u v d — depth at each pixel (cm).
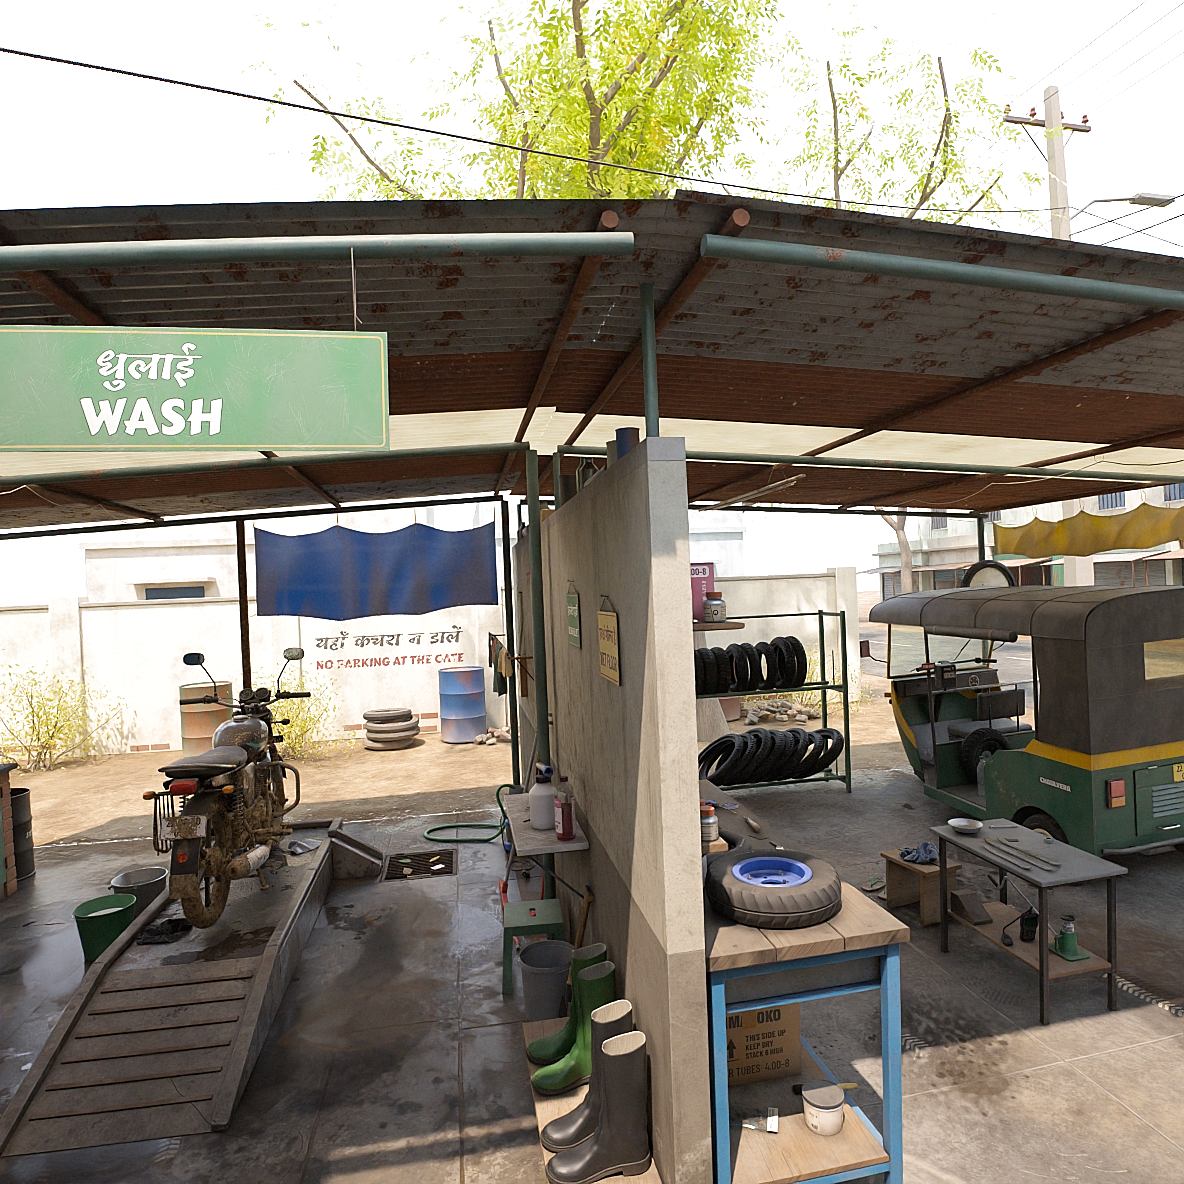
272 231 151.9
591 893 290.8
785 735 632.6
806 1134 214.3
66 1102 255.6
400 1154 236.0
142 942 344.3
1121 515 557.1
